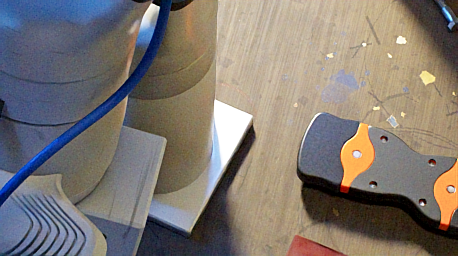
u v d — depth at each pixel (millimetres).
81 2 415
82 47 425
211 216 971
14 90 442
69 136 449
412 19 1074
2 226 464
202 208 963
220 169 980
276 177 990
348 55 1053
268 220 970
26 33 419
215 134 996
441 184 968
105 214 518
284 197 981
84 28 417
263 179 989
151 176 534
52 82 437
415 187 965
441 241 966
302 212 975
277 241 961
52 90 441
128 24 419
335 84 1037
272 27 1065
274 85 1035
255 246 959
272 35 1061
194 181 973
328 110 1024
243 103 1025
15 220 467
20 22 418
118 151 538
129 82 455
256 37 1059
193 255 953
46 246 463
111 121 482
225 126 1000
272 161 998
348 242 963
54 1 417
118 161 535
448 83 1041
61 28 418
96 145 483
